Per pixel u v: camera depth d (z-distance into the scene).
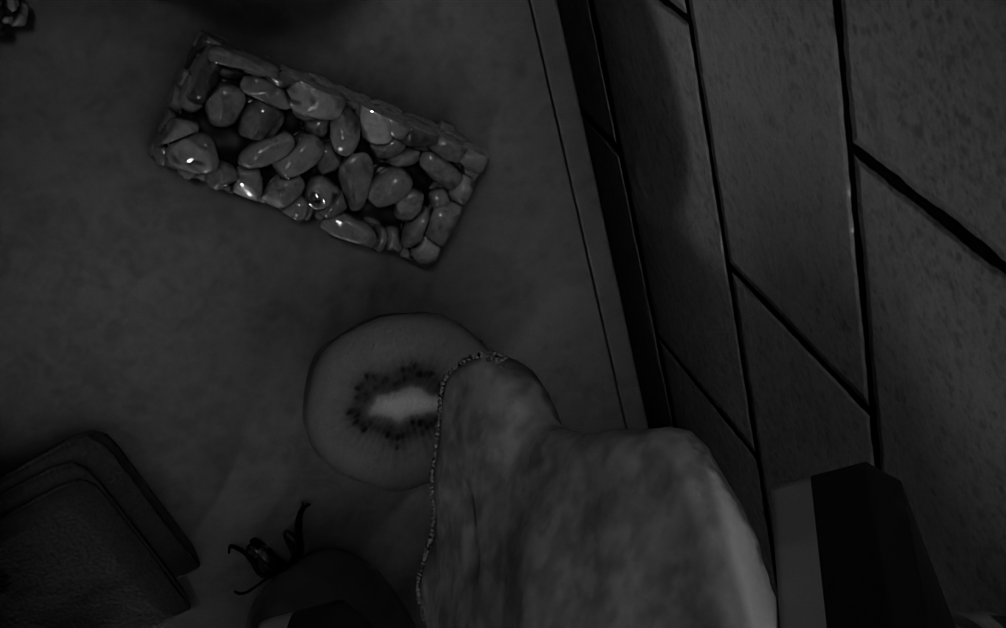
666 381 0.516
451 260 0.440
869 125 0.284
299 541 0.468
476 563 0.125
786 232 0.349
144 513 0.437
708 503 0.098
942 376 0.297
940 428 0.308
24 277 0.395
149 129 0.385
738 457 0.466
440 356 0.419
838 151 0.303
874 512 0.098
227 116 0.373
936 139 0.261
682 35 0.365
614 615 0.102
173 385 0.429
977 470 0.298
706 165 0.386
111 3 0.365
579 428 0.494
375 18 0.391
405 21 0.395
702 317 0.443
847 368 0.345
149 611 0.442
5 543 0.411
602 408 0.493
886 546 0.096
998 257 0.256
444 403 0.134
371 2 0.388
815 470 0.397
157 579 0.437
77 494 0.411
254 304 0.424
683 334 0.471
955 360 0.288
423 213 0.406
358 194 0.397
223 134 0.382
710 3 0.339
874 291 0.313
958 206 0.263
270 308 0.427
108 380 0.421
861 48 0.275
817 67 0.297
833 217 0.319
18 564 0.416
